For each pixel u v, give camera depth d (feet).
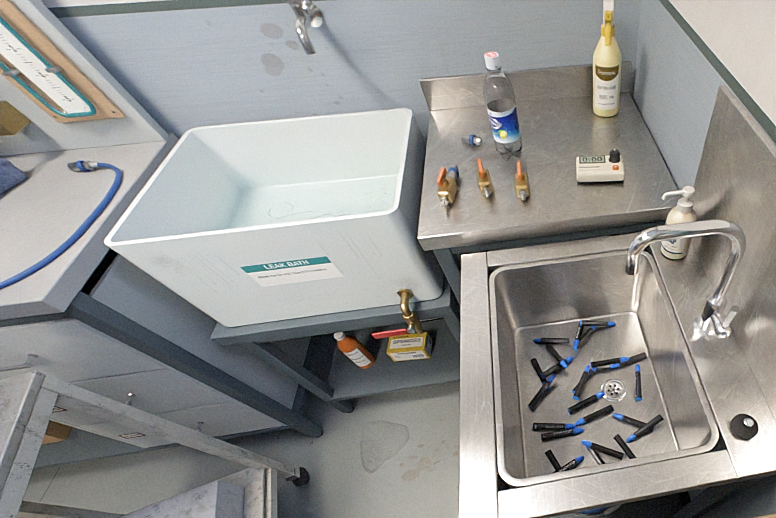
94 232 2.756
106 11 2.826
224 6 2.912
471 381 2.220
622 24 3.450
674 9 2.699
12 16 2.606
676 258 2.731
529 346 3.245
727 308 2.426
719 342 2.358
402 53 3.345
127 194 3.019
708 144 2.333
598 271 2.920
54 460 4.331
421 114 3.778
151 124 3.304
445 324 5.347
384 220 2.781
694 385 2.228
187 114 3.441
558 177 3.080
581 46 3.536
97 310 2.724
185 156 3.291
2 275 2.522
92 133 3.268
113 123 3.235
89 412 2.675
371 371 4.941
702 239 2.637
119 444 4.429
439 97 3.599
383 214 2.741
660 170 3.124
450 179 2.897
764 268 1.947
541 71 3.567
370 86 3.508
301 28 2.837
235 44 3.104
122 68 3.105
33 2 2.610
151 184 2.958
